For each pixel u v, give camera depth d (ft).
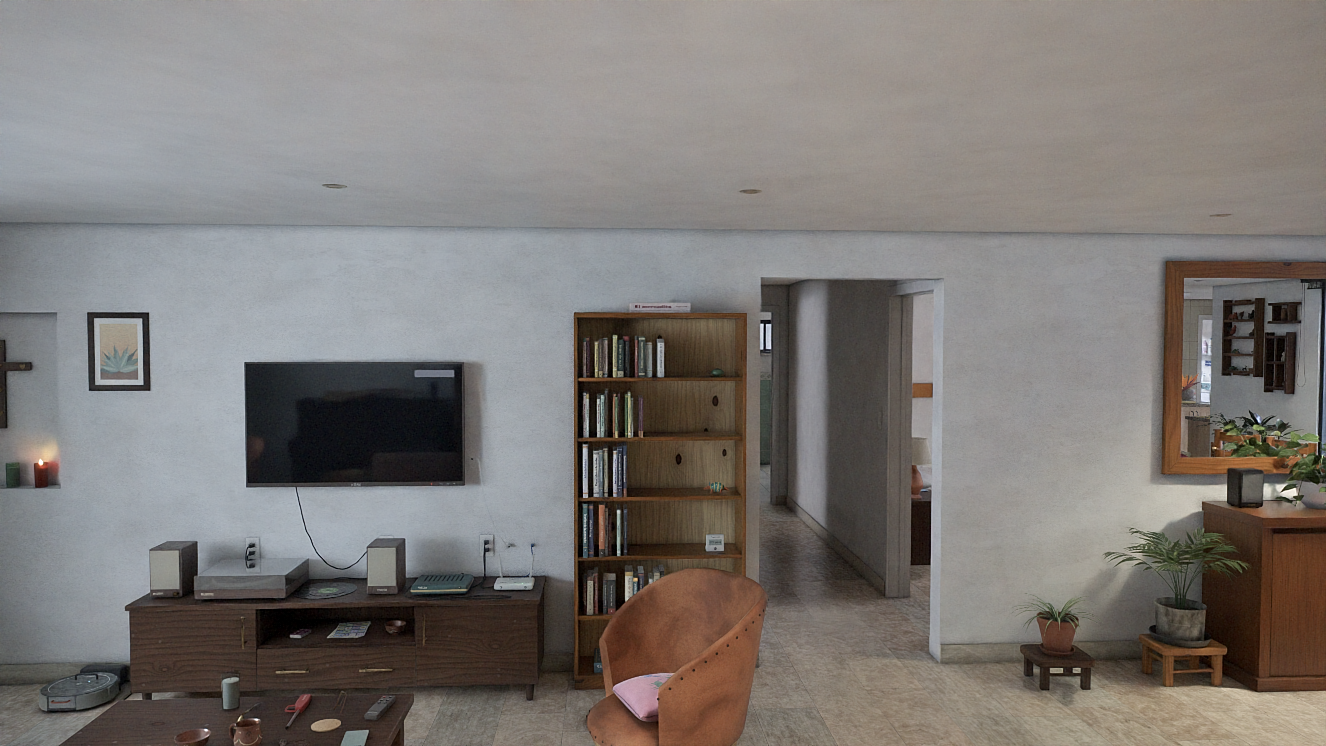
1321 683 15.055
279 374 15.143
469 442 15.667
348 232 15.409
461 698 14.683
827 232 15.958
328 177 10.786
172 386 15.303
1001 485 16.327
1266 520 14.954
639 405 14.858
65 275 15.126
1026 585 16.422
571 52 6.070
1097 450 16.424
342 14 5.367
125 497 15.314
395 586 14.562
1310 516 15.062
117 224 15.154
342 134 8.516
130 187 11.525
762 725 13.675
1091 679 15.554
